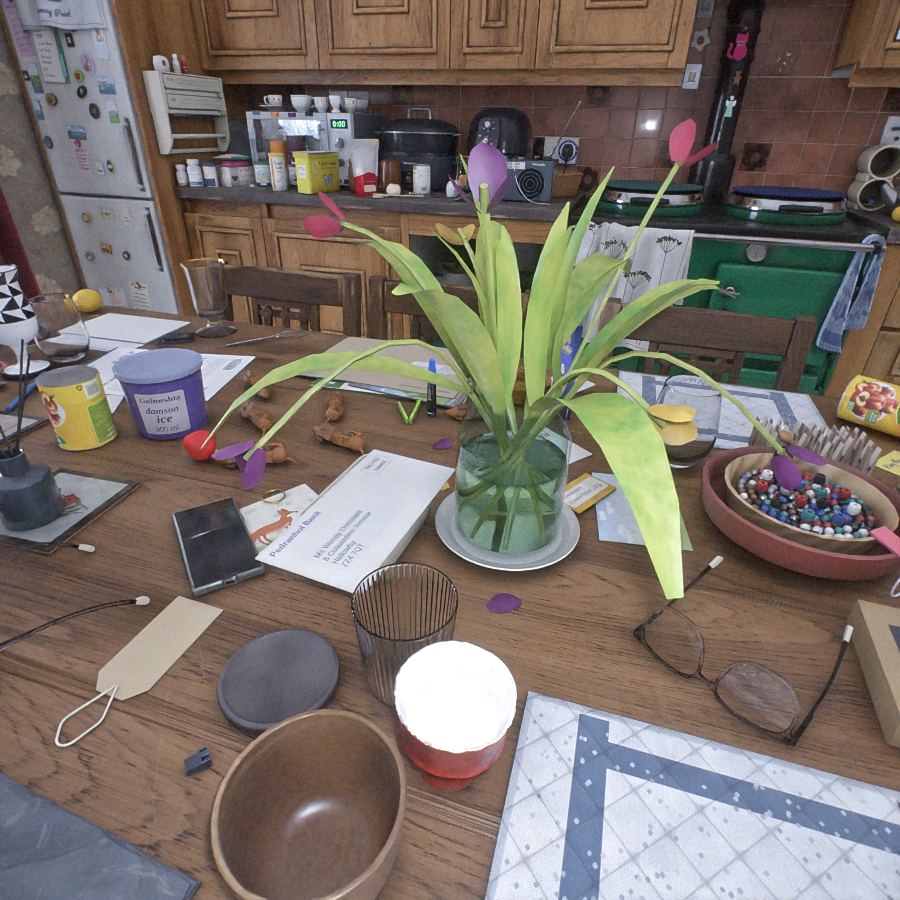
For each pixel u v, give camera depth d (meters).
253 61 2.380
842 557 0.552
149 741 0.432
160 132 2.270
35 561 0.604
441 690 0.425
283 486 0.737
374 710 0.459
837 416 0.934
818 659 0.512
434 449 0.829
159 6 2.204
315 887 0.345
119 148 2.286
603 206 2.087
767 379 2.040
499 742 0.365
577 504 0.707
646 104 2.328
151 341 1.203
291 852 0.361
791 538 0.592
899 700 0.442
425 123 2.304
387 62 2.232
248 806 0.351
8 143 2.292
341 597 0.568
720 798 0.399
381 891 0.351
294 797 0.380
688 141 0.513
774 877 0.358
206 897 0.346
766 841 0.376
